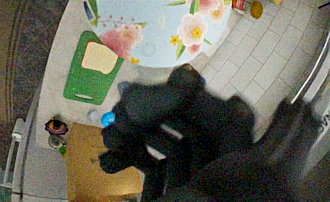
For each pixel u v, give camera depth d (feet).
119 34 0.798
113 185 1.694
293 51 0.913
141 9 0.723
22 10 2.739
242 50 1.550
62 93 1.730
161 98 0.166
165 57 0.986
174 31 0.864
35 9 2.903
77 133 2.008
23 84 4.287
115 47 0.847
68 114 1.988
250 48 1.445
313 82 0.403
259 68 1.321
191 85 0.185
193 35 0.912
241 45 1.568
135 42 0.858
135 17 0.749
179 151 0.282
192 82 0.187
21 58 3.679
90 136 2.095
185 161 0.270
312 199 0.390
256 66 1.358
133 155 0.294
